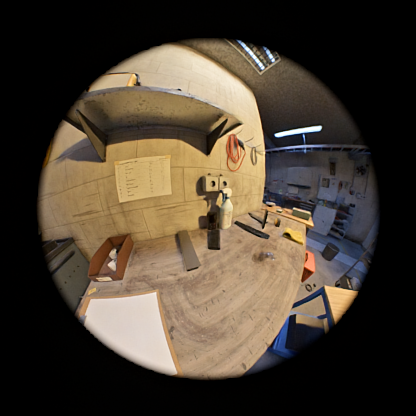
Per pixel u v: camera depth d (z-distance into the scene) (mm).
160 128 242
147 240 375
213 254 318
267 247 316
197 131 336
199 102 132
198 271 236
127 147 198
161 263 250
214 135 325
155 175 320
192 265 242
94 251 166
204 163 427
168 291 149
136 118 132
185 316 87
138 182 286
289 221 537
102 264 123
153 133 238
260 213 774
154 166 304
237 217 698
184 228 481
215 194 526
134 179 270
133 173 259
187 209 458
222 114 208
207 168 446
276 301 89
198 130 336
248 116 454
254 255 287
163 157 311
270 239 368
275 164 2386
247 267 236
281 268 187
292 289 97
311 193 1381
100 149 105
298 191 1820
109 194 212
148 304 91
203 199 492
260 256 274
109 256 179
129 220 300
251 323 58
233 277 206
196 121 258
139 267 202
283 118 619
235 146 493
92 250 157
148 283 155
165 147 298
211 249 347
